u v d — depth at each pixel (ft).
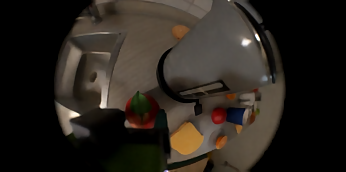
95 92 0.847
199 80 0.321
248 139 1.672
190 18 0.772
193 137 0.689
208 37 0.199
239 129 1.046
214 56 0.208
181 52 0.349
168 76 0.530
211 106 0.871
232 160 1.828
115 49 0.589
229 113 0.890
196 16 0.745
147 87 0.665
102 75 0.910
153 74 0.693
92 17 0.362
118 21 0.609
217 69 0.223
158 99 0.684
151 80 0.682
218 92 0.306
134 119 0.402
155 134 0.169
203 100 0.837
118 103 0.570
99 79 0.888
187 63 0.328
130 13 0.664
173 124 0.701
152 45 0.717
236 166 1.407
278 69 0.795
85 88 0.779
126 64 0.623
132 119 0.399
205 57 0.238
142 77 0.660
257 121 1.590
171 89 0.604
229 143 2.521
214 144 0.856
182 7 0.652
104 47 0.810
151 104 0.454
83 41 0.536
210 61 0.229
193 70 0.315
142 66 0.669
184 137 0.659
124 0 0.454
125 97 0.596
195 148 0.686
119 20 0.614
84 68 0.785
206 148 0.803
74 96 0.665
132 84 0.627
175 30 0.779
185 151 0.646
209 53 0.218
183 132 0.661
